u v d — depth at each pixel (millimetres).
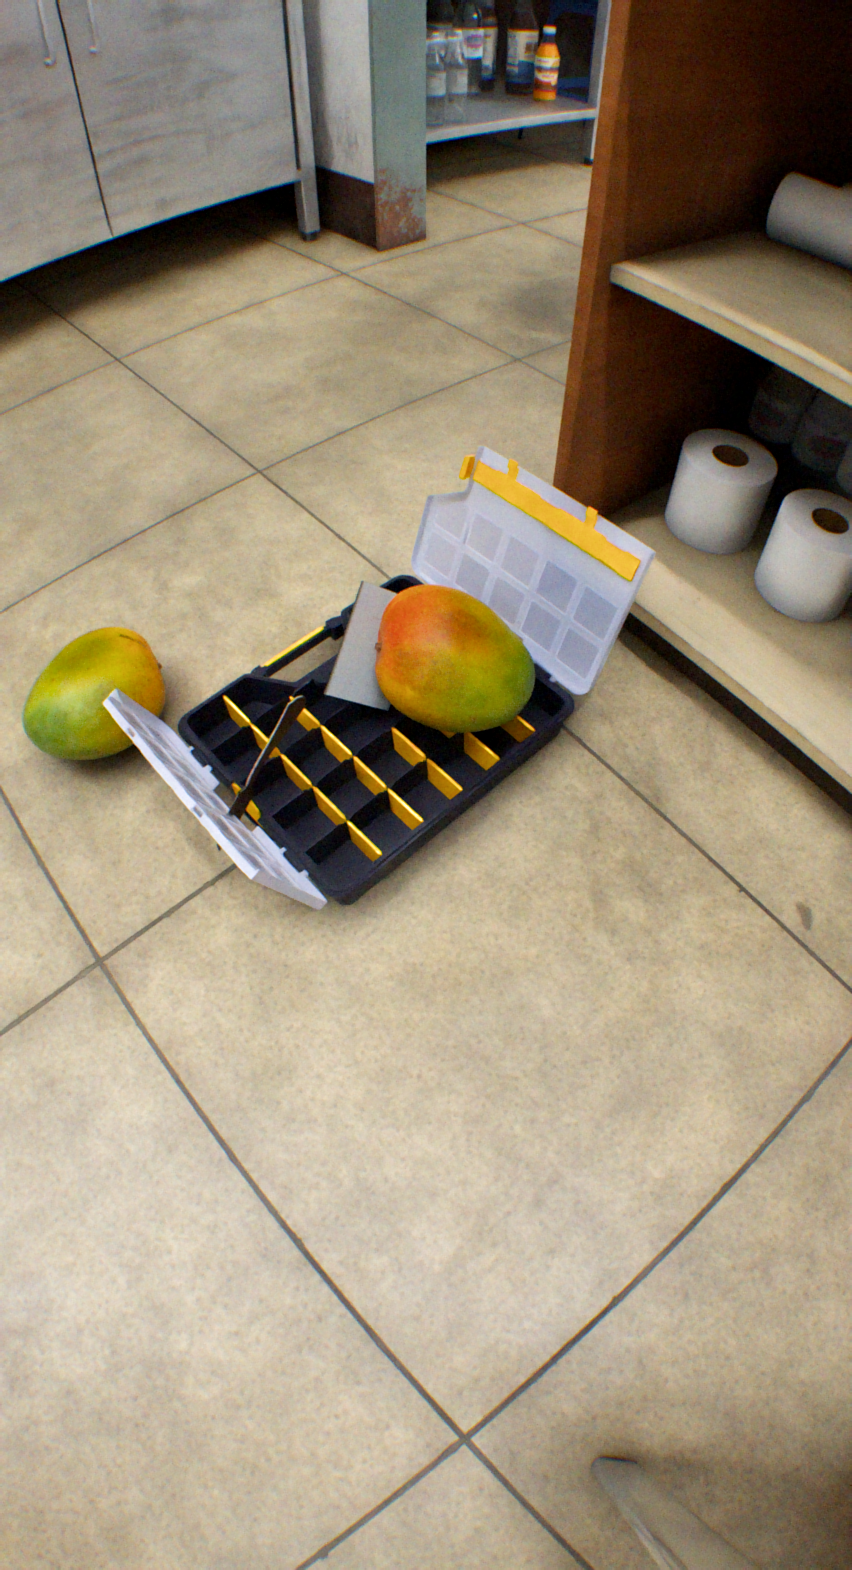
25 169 1030
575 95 1805
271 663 815
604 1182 591
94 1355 504
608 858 743
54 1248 545
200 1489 457
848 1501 450
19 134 981
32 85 935
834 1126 611
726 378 844
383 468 1047
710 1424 489
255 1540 439
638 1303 540
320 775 774
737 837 757
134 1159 588
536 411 1134
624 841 753
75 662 706
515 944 697
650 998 672
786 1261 553
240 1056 638
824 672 771
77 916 698
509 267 1439
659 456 869
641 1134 611
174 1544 433
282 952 688
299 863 686
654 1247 563
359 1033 652
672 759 803
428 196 1688
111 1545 428
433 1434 488
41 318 1348
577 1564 435
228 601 909
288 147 1303
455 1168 596
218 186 1279
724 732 823
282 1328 526
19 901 703
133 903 707
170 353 1238
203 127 1170
